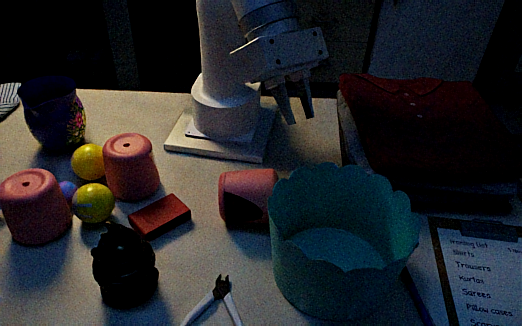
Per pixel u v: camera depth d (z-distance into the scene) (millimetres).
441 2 2130
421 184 724
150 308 614
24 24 2477
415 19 2183
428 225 740
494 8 2142
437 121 830
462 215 758
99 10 2105
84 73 2325
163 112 974
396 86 923
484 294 638
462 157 743
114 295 617
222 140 872
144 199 772
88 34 2496
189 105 968
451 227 733
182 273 658
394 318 611
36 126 801
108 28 2072
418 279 659
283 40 575
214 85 825
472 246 702
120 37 2097
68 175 815
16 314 606
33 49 2394
